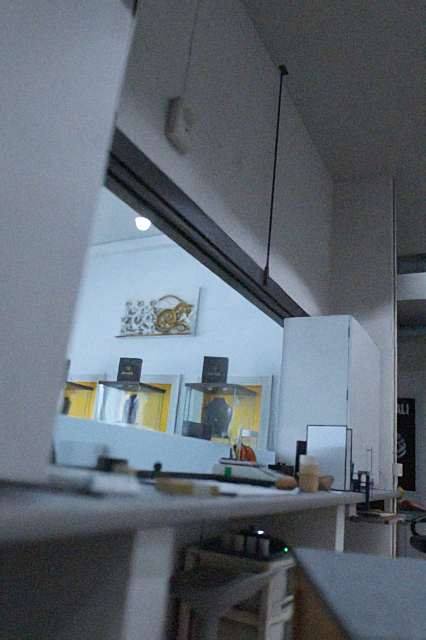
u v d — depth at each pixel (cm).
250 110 261.9
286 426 277.7
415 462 627.0
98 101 90.8
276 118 297.5
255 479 174.2
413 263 470.9
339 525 202.6
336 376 272.7
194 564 181.2
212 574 152.8
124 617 81.2
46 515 62.4
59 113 81.9
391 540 320.3
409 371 662.1
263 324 415.8
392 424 341.7
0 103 71.4
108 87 93.5
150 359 461.0
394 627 59.9
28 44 76.4
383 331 359.3
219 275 249.2
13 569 95.3
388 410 341.3
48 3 80.5
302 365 284.0
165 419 442.6
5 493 72.2
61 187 81.6
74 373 496.7
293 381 283.7
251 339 416.9
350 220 398.6
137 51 172.8
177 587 133.1
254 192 261.3
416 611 68.3
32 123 76.6
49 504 65.4
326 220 388.8
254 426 400.4
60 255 80.8
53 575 90.5
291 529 206.8
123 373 429.6
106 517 72.3
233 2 249.1
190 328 442.3
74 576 88.2
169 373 446.1
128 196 176.5
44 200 78.2
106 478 91.5
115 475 99.3
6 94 72.4
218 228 217.9
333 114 334.8
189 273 469.6
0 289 70.2
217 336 433.8
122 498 85.0
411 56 280.7
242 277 242.1
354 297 377.6
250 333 419.1
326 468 225.3
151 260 497.7
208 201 214.9
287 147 313.0
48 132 79.5
